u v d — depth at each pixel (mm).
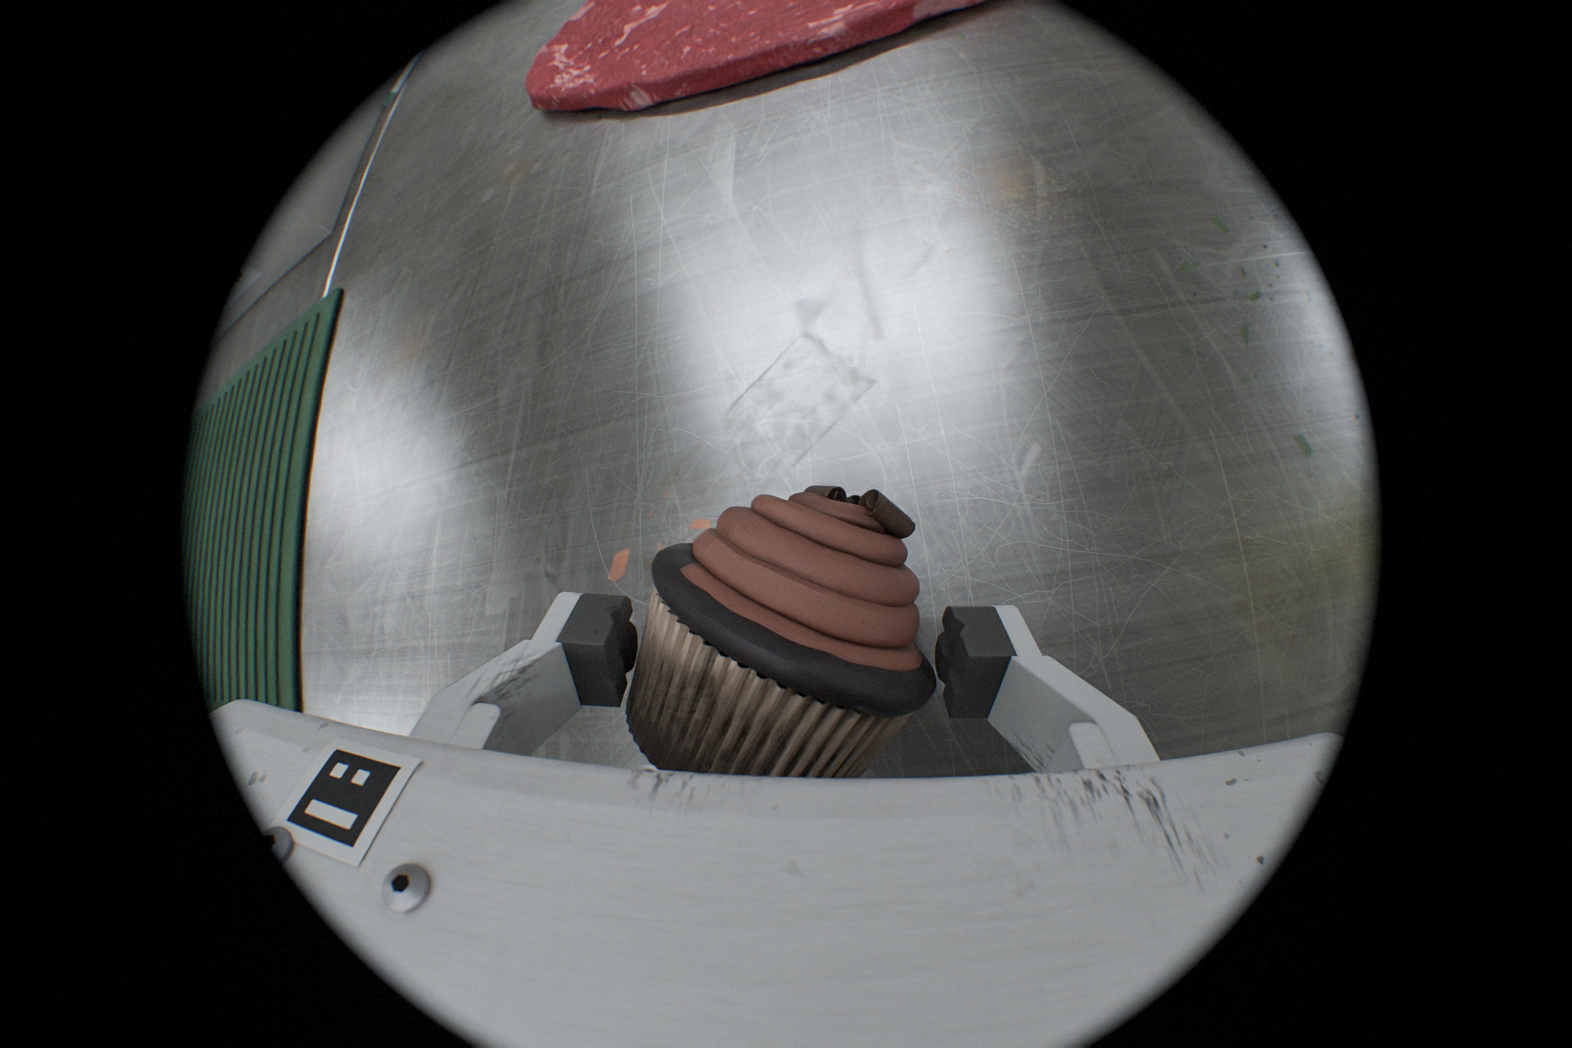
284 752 55
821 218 167
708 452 163
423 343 221
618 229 194
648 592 161
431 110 286
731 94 193
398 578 198
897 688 87
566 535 174
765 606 90
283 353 273
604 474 173
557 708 95
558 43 221
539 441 185
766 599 89
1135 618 120
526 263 208
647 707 98
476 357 205
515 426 190
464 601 183
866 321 155
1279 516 112
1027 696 89
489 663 85
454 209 239
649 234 188
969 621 99
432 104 289
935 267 152
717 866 50
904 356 150
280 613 222
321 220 283
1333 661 101
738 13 181
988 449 138
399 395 219
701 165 188
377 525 208
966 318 146
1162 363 127
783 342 162
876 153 166
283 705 211
